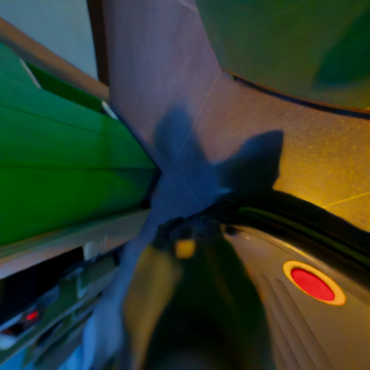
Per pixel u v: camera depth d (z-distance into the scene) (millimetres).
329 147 327
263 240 221
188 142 624
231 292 77
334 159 325
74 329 4250
